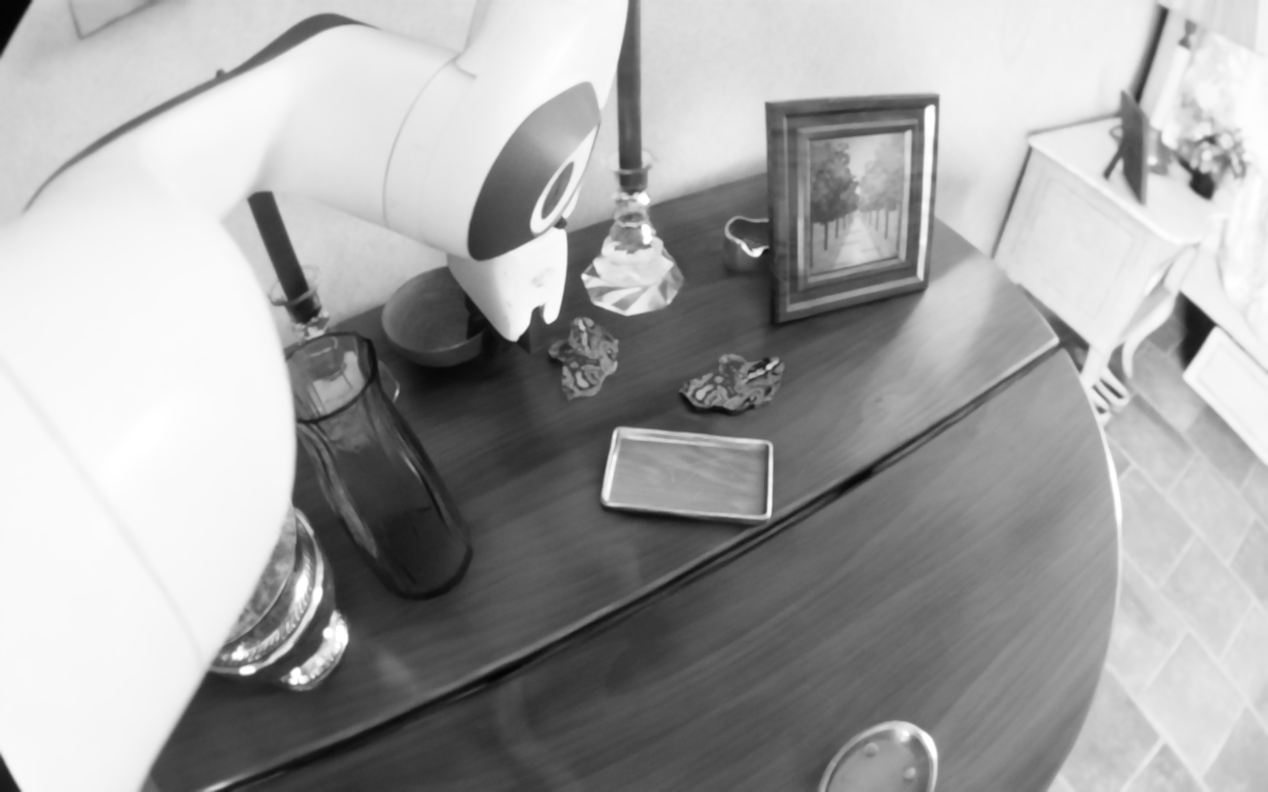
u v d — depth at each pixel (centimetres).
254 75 22.0
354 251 64.1
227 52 41.8
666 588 47.8
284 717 38.0
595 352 61.0
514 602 45.7
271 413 12.1
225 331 10.8
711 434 56.0
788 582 47.4
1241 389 142.0
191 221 11.2
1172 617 115.3
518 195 27.4
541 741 39.2
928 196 62.6
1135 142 97.9
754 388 58.6
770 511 51.3
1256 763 88.7
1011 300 69.3
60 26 28.8
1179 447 146.9
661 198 83.6
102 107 36.6
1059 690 41.0
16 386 6.3
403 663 42.0
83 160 12.8
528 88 26.6
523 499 51.4
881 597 46.6
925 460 54.7
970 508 51.6
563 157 28.2
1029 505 51.7
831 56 80.8
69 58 31.3
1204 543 127.2
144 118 16.5
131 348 8.5
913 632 44.7
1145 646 111.6
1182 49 94.6
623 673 42.6
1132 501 136.0
